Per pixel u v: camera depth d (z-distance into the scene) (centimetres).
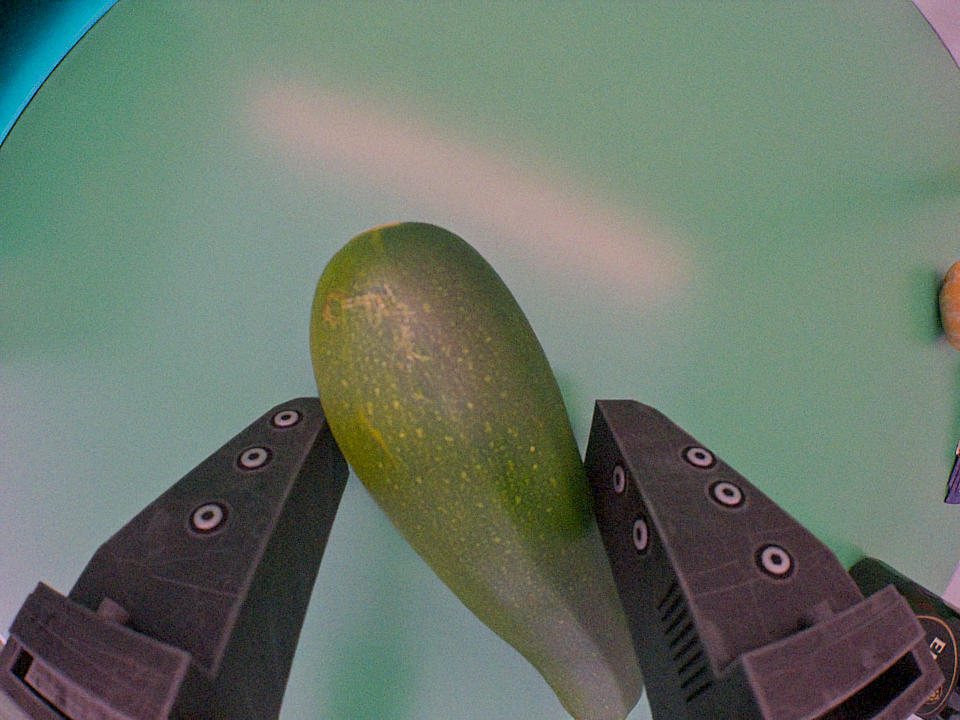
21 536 11.2
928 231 13.8
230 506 6.2
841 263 13.2
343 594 12.6
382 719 13.2
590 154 12.1
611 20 11.8
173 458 11.8
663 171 12.3
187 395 11.7
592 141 12.1
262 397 11.9
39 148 10.1
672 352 12.8
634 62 12.0
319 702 12.9
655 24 11.9
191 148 11.1
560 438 8.4
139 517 5.5
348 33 11.2
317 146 11.5
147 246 11.2
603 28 11.8
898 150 13.3
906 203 13.5
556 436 8.2
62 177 10.5
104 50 10.1
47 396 11.1
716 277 12.7
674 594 5.1
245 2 10.7
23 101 9.2
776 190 12.7
